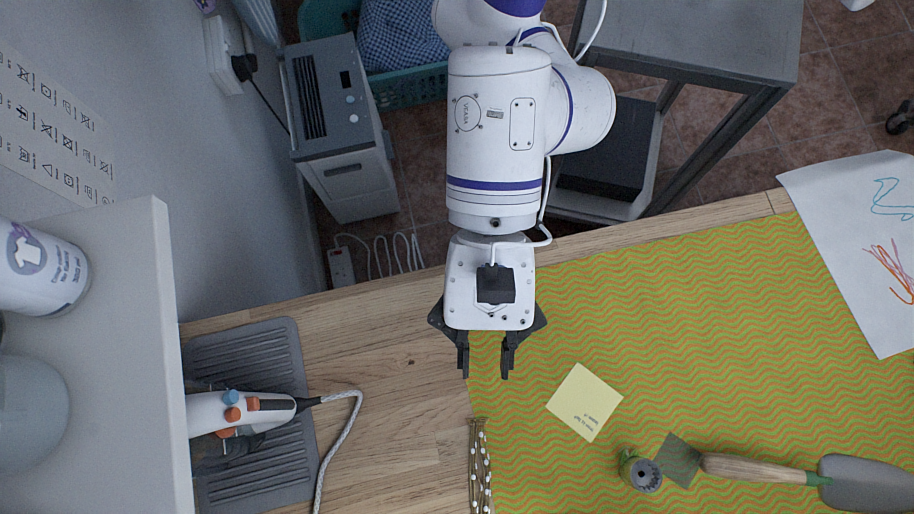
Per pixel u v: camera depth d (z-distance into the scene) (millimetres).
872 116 1787
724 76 854
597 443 677
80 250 360
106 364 345
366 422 690
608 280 732
